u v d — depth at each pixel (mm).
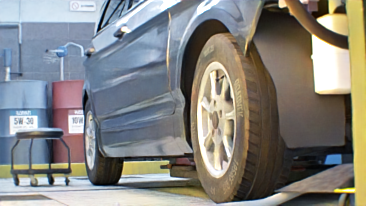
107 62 4489
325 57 2290
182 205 2845
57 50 8152
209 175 2749
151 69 3435
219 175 2647
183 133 3044
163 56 3235
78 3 8648
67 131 7855
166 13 3210
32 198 3669
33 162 7695
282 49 2403
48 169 5157
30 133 5160
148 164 7888
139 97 3705
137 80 3713
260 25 2466
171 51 3114
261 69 2457
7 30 8396
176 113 3158
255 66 2461
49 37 8529
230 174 2530
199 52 3000
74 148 7830
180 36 3007
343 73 2257
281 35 2447
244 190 2503
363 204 724
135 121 3891
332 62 2259
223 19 2545
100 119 4767
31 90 7744
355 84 739
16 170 5230
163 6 3281
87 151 5359
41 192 4227
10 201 3358
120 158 4796
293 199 2944
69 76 8563
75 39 8614
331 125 2376
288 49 2410
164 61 3218
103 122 4727
